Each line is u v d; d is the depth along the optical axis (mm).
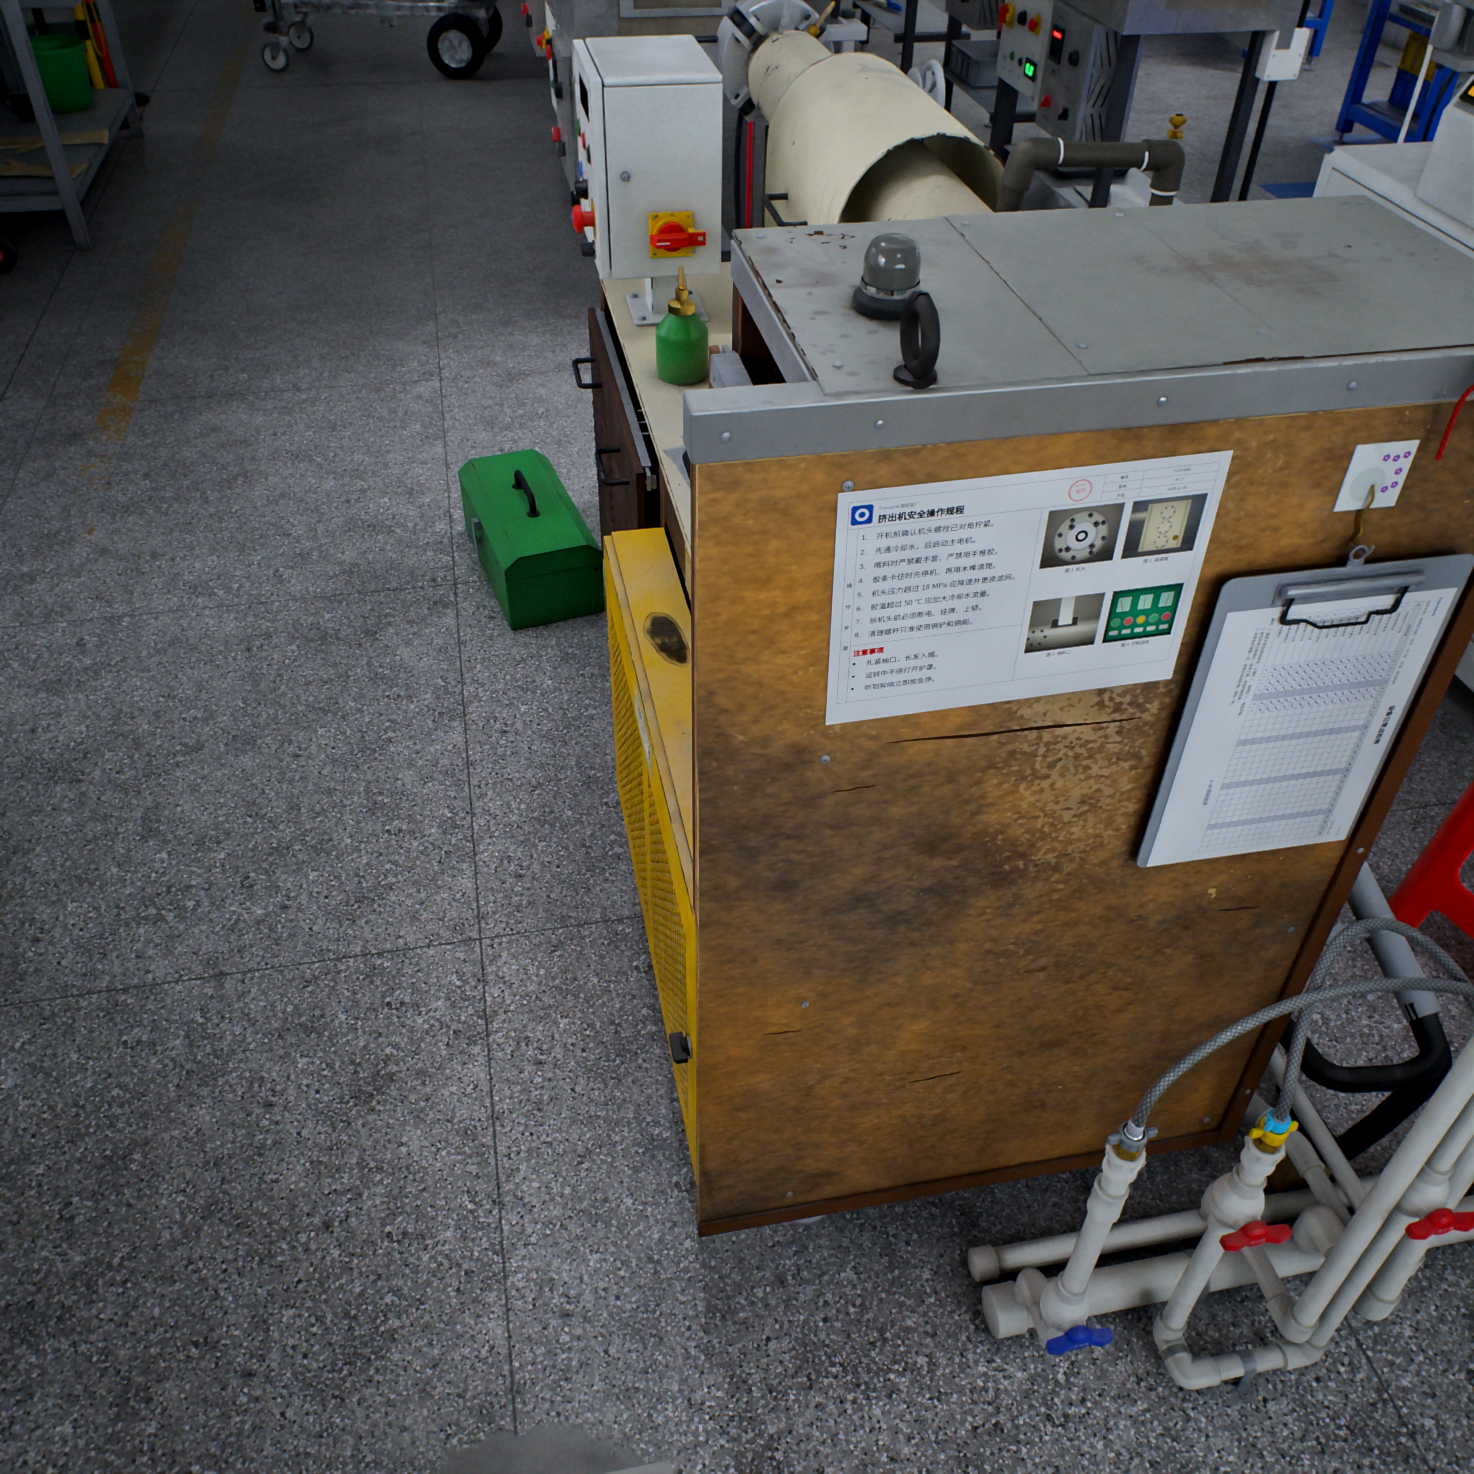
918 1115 1491
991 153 1660
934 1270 1623
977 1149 1568
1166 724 1153
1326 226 1146
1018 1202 1695
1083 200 4160
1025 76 4147
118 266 4071
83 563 2799
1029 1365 1536
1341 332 972
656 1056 1859
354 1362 1527
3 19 4928
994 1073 1466
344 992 1937
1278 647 1096
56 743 2353
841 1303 1589
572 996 1938
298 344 3656
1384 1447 1473
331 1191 1692
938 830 1183
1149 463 965
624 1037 1883
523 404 3398
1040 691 1094
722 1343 1550
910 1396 1507
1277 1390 1519
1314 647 1105
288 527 2922
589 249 1967
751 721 1053
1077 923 1316
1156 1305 1594
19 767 2302
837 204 1683
